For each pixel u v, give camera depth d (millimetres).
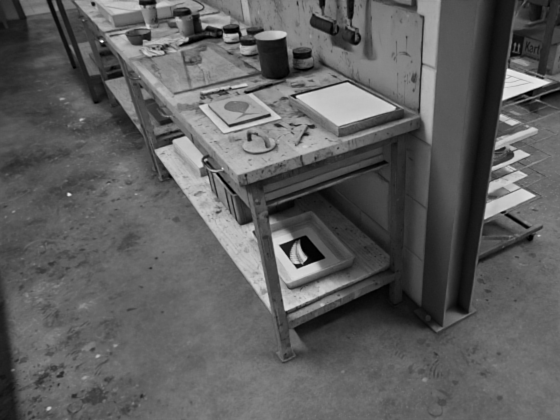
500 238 2299
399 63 1636
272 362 1949
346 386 1848
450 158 1599
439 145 1622
